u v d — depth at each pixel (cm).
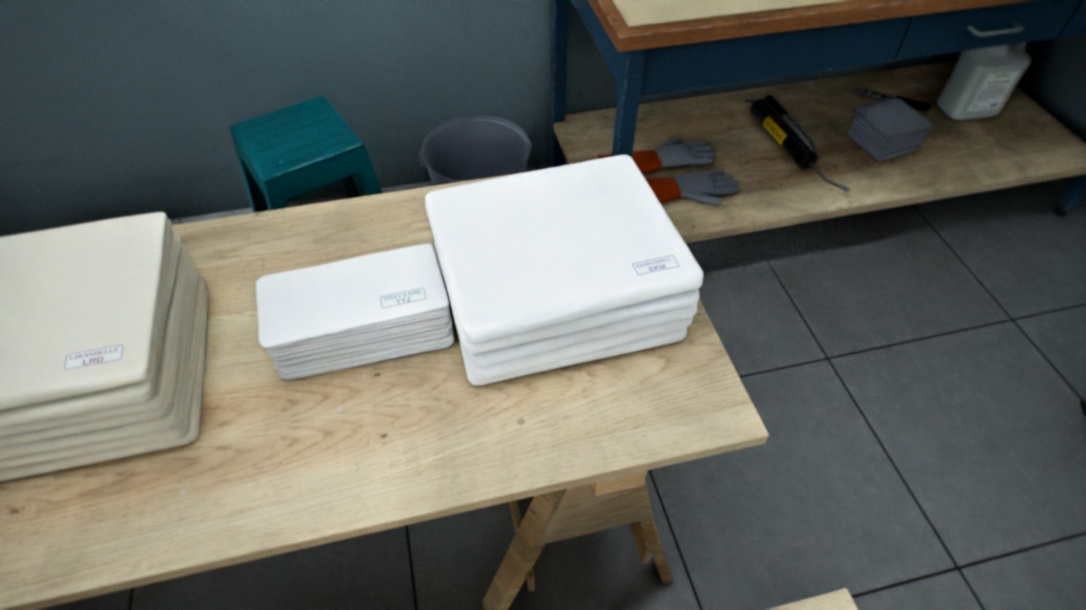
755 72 155.3
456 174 224.4
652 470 169.9
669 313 93.5
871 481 168.6
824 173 209.1
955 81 222.9
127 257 87.5
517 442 89.0
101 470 85.9
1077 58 231.1
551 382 94.9
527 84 219.0
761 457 172.4
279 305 91.5
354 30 192.6
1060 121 241.2
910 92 237.4
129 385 78.2
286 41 190.3
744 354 192.7
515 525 133.2
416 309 91.3
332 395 93.2
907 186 205.6
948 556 157.0
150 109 195.5
